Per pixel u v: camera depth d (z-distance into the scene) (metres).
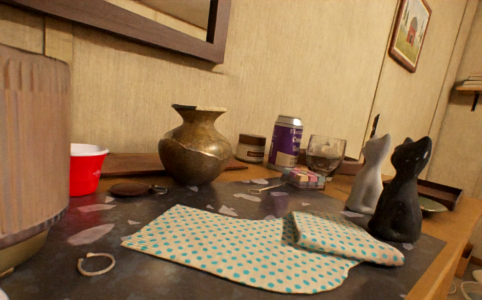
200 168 0.294
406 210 0.242
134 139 0.476
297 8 0.678
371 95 1.113
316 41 0.766
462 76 2.067
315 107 0.848
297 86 0.758
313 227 0.222
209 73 0.548
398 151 0.248
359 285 0.168
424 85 1.588
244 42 0.590
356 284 0.169
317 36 0.763
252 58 0.617
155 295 0.132
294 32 0.693
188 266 0.160
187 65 0.510
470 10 1.892
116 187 0.261
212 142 0.299
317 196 0.366
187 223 0.214
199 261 0.164
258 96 0.661
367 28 0.949
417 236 0.244
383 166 1.445
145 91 0.468
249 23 0.586
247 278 0.154
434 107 1.881
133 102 0.458
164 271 0.152
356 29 0.899
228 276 0.154
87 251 0.159
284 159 0.502
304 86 0.780
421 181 0.585
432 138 2.080
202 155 0.288
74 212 0.207
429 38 1.436
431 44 1.485
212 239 0.194
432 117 1.913
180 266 0.159
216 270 0.157
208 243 0.187
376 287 0.169
